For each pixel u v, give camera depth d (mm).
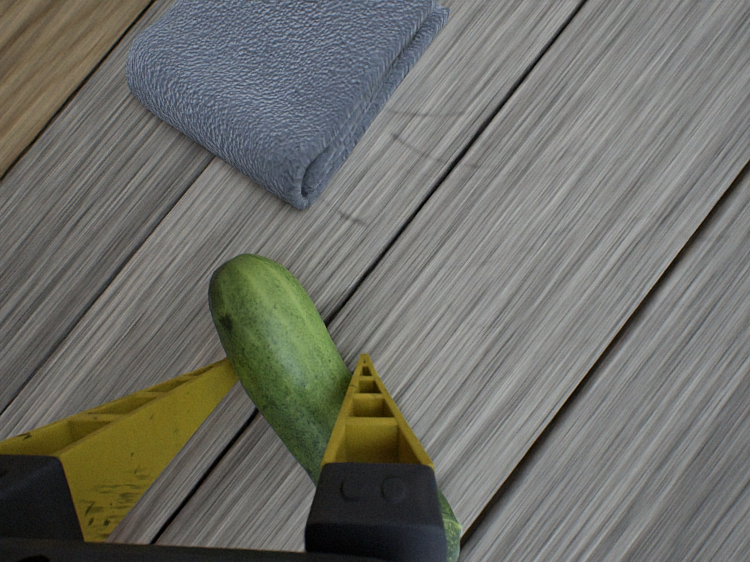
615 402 134
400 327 147
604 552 127
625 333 138
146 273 164
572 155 148
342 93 139
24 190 179
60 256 171
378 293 150
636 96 149
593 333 138
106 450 70
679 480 128
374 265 169
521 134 152
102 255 168
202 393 106
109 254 168
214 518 145
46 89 170
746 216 137
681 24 150
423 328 146
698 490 127
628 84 150
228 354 112
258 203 162
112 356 161
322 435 106
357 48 141
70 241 171
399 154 158
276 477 145
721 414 129
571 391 136
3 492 53
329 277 154
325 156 143
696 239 140
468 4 164
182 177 169
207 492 147
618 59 152
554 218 146
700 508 126
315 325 121
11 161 178
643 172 144
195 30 153
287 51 148
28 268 172
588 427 134
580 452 133
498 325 143
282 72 147
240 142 138
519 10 160
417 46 157
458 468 137
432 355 144
